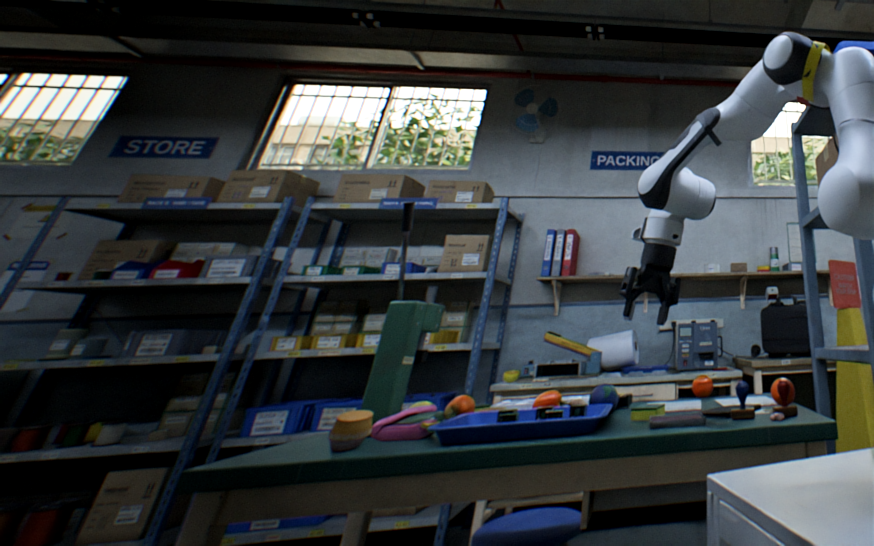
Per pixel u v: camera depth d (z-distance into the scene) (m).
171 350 2.573
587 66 3.755
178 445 2.384
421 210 3.221
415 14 2.672
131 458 2.663
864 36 3.097
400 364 1.047
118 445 2.382
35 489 2.552
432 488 0.806
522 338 3.222
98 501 2.319
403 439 0.921
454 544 2.491
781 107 0.987
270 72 3.777
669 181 0.972
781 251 3.770
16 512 2.307
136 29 3.727
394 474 0.785
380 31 4.014
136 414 2.748
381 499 0.790
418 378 3.033
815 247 3.828
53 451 2.305
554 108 3.759
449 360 3.102
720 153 4.071
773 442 0.889
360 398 2.864
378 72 3.836
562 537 1.278
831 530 0.427
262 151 3.586
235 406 2.484
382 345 1.056
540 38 4.200
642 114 4.123
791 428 0.903
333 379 2.963
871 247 1.091
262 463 0.775
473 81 4.045
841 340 2.517
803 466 0.643
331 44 3.392
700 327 2.976
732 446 0.876
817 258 3.790
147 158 3.361
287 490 0.777
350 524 1.123
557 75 4.043
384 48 3.442
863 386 2.346
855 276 2.750
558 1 3.762
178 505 2.444
